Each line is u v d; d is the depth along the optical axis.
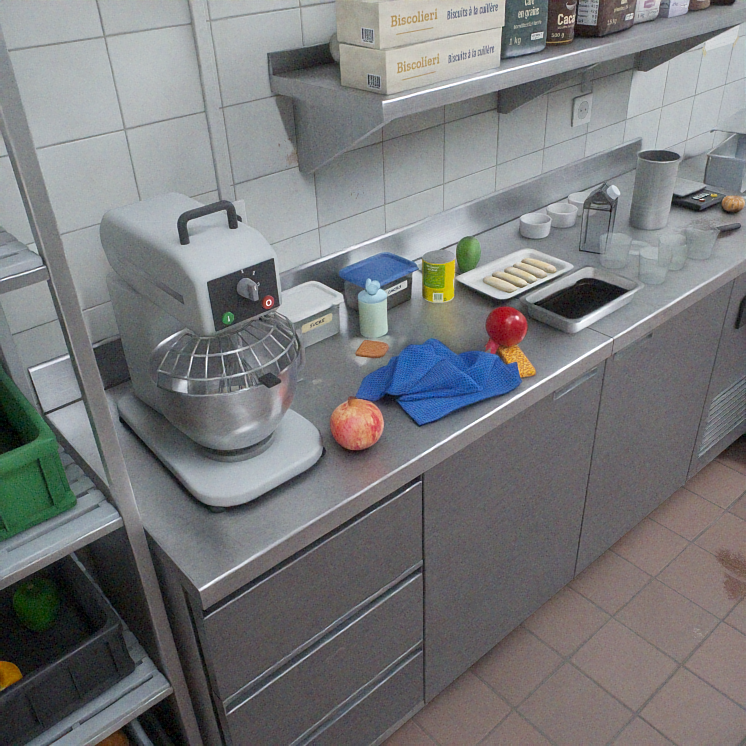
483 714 1.868
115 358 1.507
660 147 2.589
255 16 1.435
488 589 1.727
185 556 1.127
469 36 1.389
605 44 1.618
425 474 1.373
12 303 1.344
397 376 1.456
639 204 2.058
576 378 1.600
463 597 1.661
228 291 1.053
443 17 1.337
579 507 1.884
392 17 1.272
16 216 1.292
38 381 1.419
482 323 1.681
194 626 1.197
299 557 1.229
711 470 2.590
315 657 1.370
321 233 1.749
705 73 2.593
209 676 1.239
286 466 1.238
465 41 1.387
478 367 1.460
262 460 1.254
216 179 1.510
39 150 1.274
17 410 1.148
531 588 1.884
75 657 1.226
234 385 1.354
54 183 1.311
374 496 1.259
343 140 1.477
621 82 2.293
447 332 1.654
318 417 1.408
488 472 1.520
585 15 1.678
